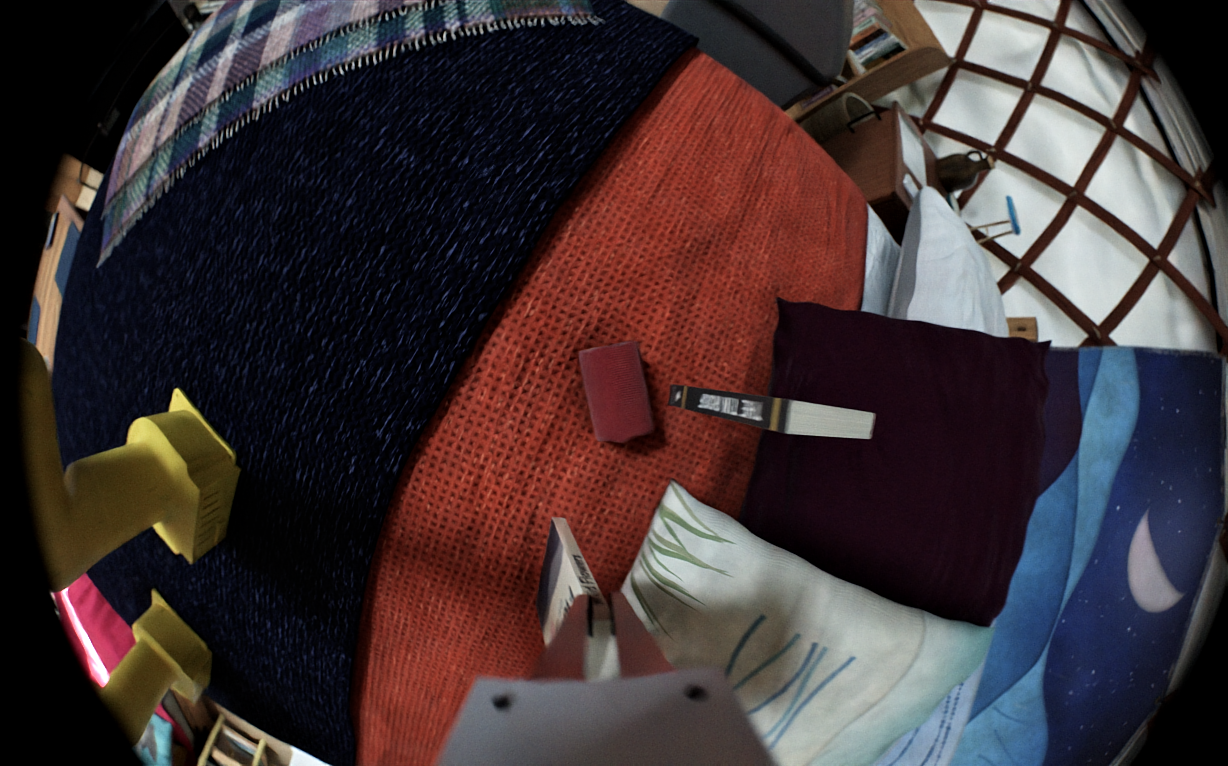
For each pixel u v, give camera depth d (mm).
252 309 210
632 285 368
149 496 87
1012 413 240
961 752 242
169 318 150
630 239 366
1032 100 367
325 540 249
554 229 336
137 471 78
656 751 62
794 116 1112
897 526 274
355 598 259
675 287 386
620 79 327
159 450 113
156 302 135
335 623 247
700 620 257
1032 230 547
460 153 280
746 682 233
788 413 223
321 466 251
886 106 941
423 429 290
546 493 346
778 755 206
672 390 383
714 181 400
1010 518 217
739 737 64
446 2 227
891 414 303
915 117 807
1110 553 195
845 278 492
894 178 560
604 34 315
